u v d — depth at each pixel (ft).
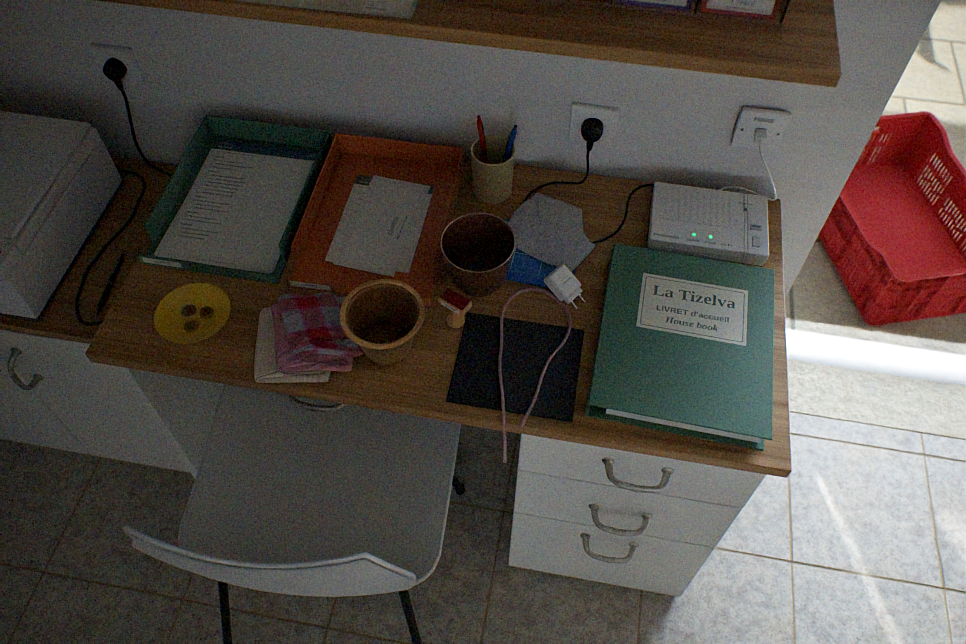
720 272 4.367
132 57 4.909
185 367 4.154
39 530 6.191
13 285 4.545
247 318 4.334
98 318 4.852
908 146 8.274
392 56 4.586
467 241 4.445
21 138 4.953
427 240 4.638
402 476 4.840
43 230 4.729
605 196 4.860
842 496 6.369
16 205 4.631
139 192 5.455
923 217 8.017
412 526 4.645
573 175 4.961
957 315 7.386
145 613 5.836
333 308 4.288
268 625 5.790
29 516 6.256
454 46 4.454
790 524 6.239
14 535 6.168
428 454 4.892
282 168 4.956
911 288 6.861
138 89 5.161
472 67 4.546
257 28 4.600
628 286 4.311
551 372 4.127
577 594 5.922
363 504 4.766
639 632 5.773
